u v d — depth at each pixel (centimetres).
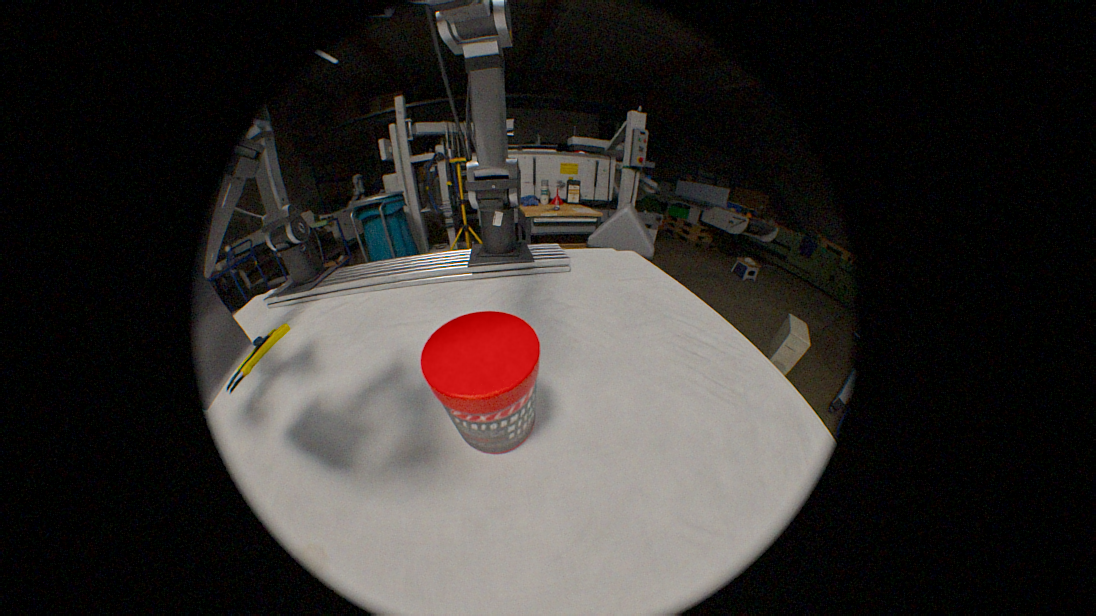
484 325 14.3
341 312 32.7
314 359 23.0
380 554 8.2
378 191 858.9
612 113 563.2
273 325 29.4
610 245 105.9
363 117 447.3
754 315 156.7
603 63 564.8
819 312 157.1
